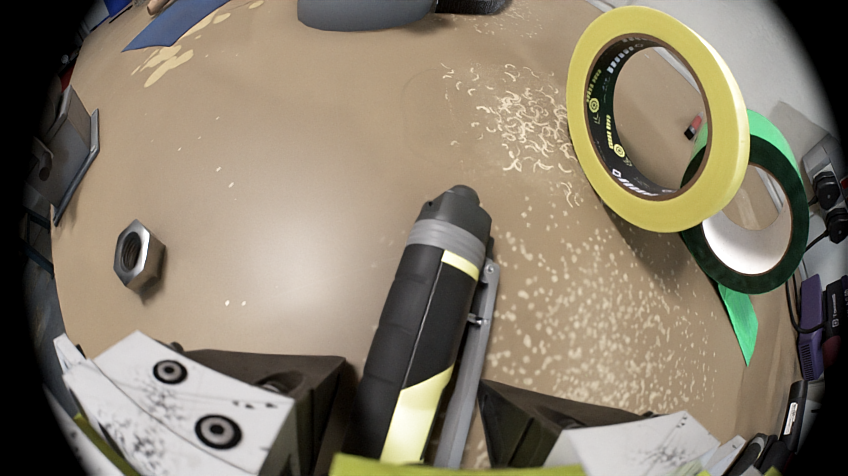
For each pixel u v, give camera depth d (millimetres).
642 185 141
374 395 89
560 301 139
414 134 160
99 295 94
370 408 87
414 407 89
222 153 139
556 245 149
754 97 199
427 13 211
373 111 162
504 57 200
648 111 215
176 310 108
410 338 96
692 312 149
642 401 125
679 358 137
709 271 157
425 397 92
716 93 72
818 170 118
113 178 120
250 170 138
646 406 124
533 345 129
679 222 112
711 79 71
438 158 156
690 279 158
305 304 121
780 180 78
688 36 71
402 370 92
